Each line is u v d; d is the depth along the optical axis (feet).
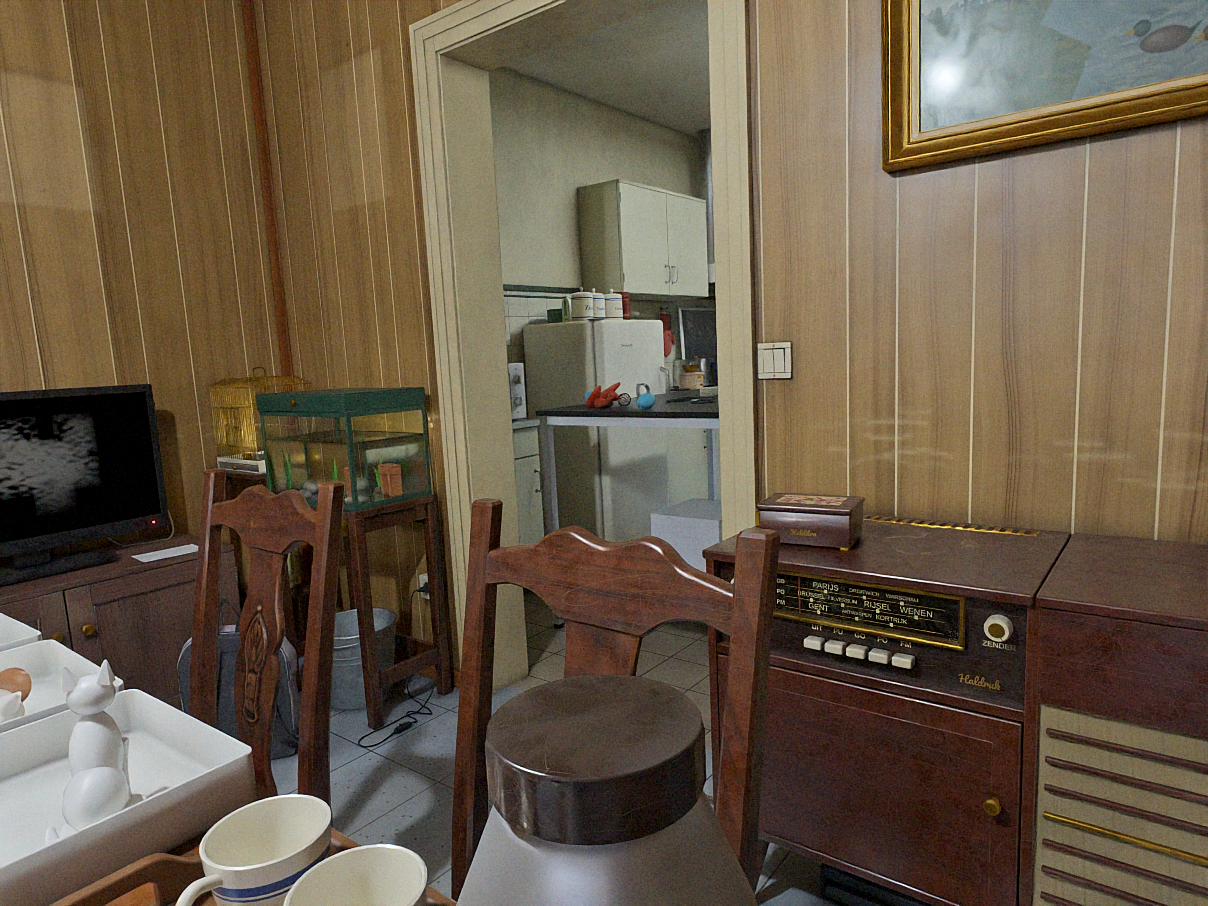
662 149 16.535
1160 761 3.444
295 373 9.913
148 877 1.624
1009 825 3.847
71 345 8.028
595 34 11.571
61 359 7.963
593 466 12.568
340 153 8.689
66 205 7.934
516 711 0.896
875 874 4.337
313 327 9.514
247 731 4.114
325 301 9.279
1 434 6.997
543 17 6.802
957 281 4.959
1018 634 3.761
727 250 5.881
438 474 8.440
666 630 10.197
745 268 5.775
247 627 4.161
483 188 8.053
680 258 15.501
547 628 10.491
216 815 1.997
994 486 4.999
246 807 1.696
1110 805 3.566
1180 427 4.359
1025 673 3.715
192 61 8.844
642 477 13.163
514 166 13.028
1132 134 4.303
